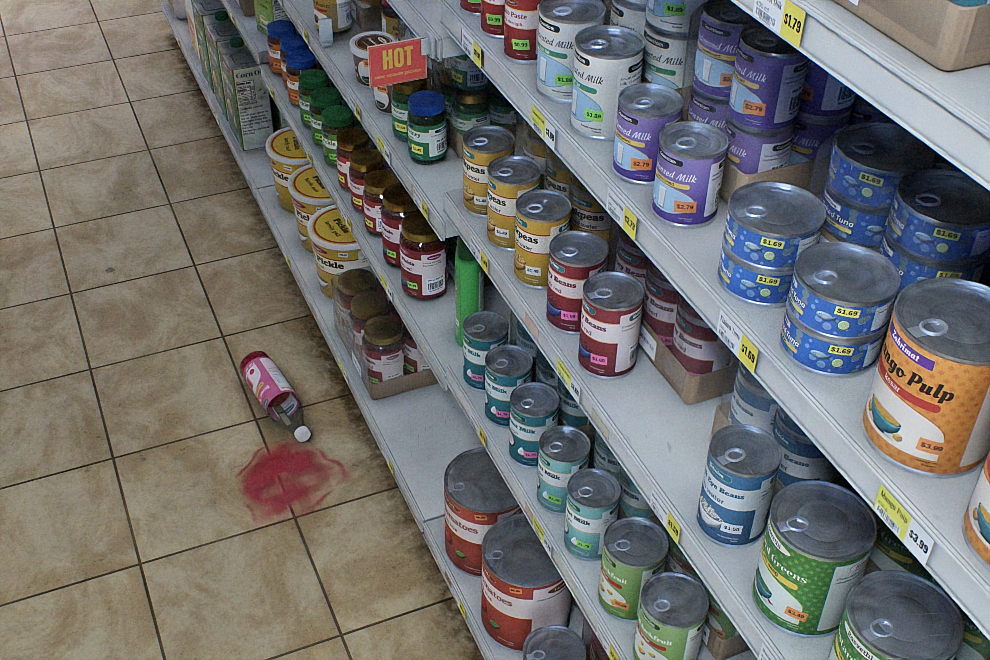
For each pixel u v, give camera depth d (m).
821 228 1.041
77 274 2.981
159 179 3.323
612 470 1.706
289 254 2.838
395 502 2.407
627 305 1.382
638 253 1.453
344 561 2.289
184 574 2.260
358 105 2.078
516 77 1.402
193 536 2.332
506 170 1.605
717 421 1.343
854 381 0.993
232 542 2.322
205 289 2.940
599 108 1.266
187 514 2.376
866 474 0.929
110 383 2.671
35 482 2.437
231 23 3.234
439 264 2.108
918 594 1.055
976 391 0.852
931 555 0.878
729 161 1.175
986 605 0.833
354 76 2.157
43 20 4.090
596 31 1.279
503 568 1.899
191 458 2.495
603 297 1.390
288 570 2.270
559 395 1.800
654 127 1.179
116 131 3.522
